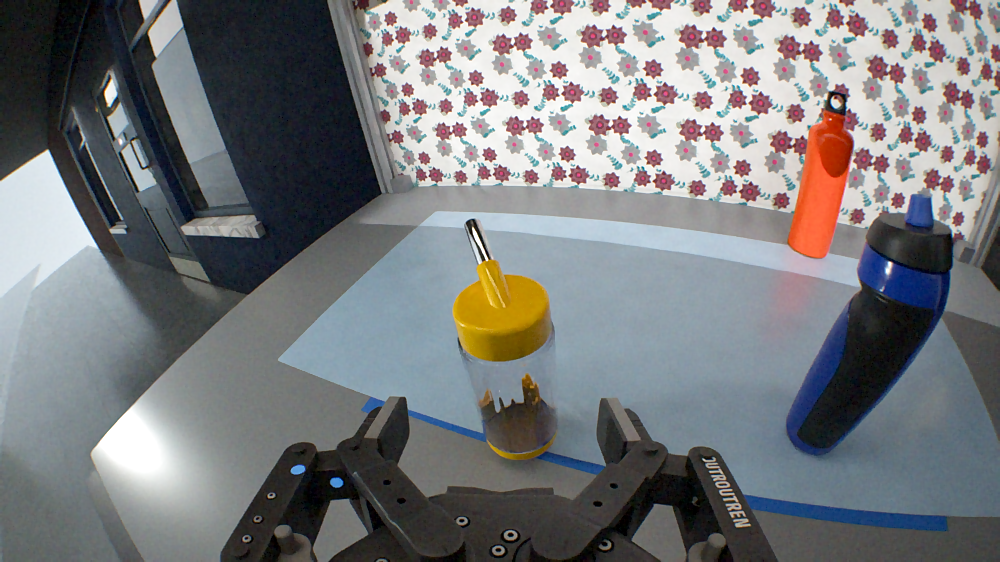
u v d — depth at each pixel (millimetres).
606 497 88
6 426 1706
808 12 328
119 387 1834
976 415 180
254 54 1010
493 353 221
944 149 300
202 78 1196
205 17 960
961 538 116
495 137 758
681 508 108
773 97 456
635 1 461
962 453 166
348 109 1027
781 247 483
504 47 614
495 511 93
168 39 1249
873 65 314
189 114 1576
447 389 393
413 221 754
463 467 319
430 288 547
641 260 514
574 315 448
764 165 540
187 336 2137
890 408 241
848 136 325
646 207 645
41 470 1298
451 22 613
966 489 141
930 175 346
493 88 683
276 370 464
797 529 203
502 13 567
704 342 375
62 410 1748
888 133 364
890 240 136
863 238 466
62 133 3142
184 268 2926
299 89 1046
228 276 2384
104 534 1004
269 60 1006
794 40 373
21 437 1565
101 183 3476
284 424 388
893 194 416
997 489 116
